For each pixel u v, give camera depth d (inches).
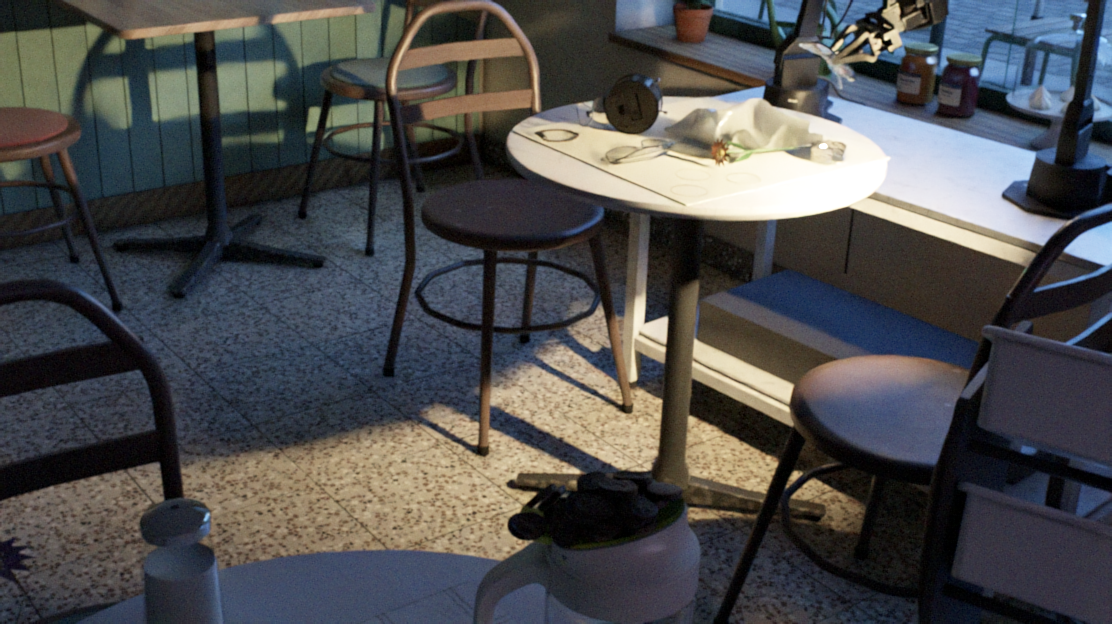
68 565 99.66
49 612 94.53
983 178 104.61
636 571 32.43
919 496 111.95
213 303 143.22
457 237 113.08
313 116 172.77
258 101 167.63
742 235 151.73
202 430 118.48
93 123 156.46
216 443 116.50
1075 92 96.50
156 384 64.81
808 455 117.60
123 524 104.76
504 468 114.10
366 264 154.32
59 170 155.97
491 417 122.18
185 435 117.59
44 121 136.47
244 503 107.99
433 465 114.21
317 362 131.24
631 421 122.26
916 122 118.47
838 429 83.61
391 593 48.00
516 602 47.74
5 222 154.13
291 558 49.77
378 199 174.48
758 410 124.89
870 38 96.69
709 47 155.36
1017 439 61.97
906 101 134.91
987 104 134.59
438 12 118.65
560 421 121.87
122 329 63.27
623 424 121.71
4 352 131.23
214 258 151.45
